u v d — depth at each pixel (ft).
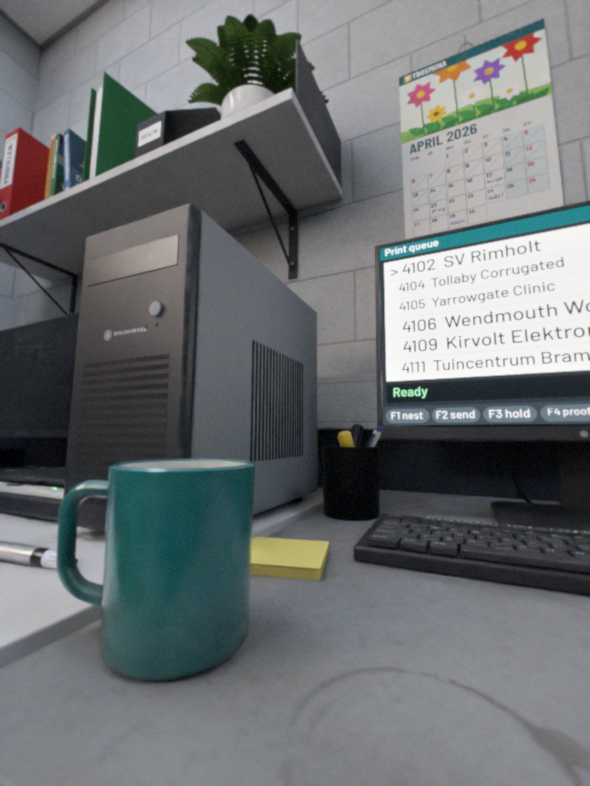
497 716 0.480
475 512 1.796
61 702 0.501
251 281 1.603
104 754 0.420
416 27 2.959
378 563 1.061
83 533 1.371
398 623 0.719
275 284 1.823
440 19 2.877
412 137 2.838
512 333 1.614
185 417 1.167
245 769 0.402
